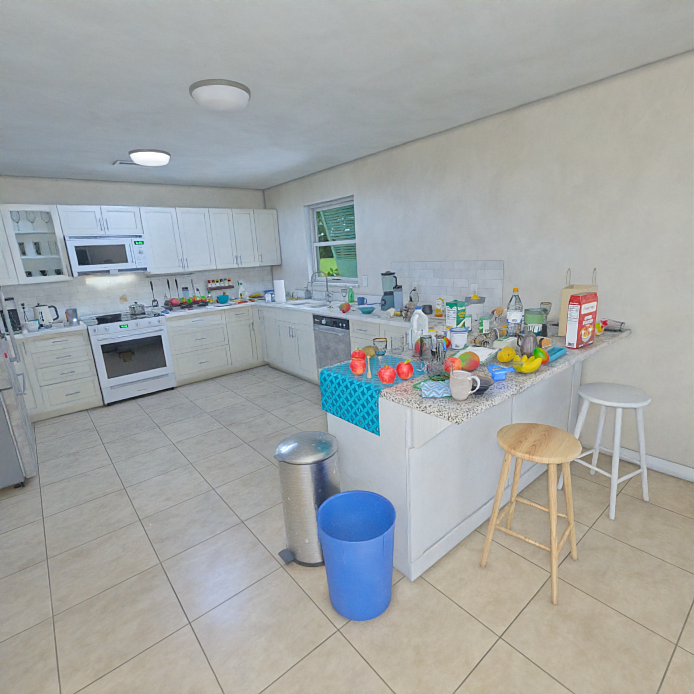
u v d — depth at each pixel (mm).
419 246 3713
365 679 1422
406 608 1693
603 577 1790
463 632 1574
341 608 1659
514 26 1738
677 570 1803
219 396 4409
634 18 1728
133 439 3460
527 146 2792
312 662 1492
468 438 1968
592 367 2753
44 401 3938
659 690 1334
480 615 1641
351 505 1848
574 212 2646
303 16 1576
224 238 5125
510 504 2005
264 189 5666
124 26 1574
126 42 1689
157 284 4980
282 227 5498
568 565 1866
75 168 3823
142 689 1431
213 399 4326
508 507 1984
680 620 1571
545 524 2143
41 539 2252
